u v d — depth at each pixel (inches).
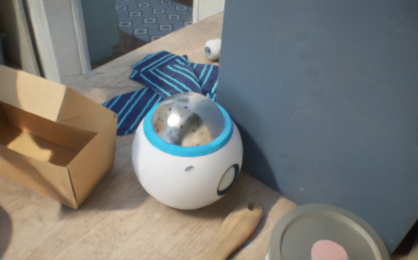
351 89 11.79
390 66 10.56
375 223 13.86
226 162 13.84
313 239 11.61
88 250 13.95
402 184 12.24
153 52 25.81
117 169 17.24
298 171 15.21
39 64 77.29
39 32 67.72
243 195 16.53
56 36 66.98
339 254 11.22
